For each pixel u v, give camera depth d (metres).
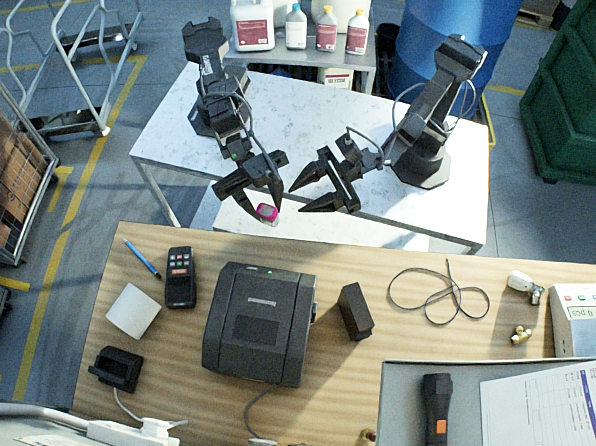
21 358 1.702
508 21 1.423
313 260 1.023
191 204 2.149
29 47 3.042
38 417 0.569
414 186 1.119
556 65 1.967
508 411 0.409
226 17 3.023
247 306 0.788
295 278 0.837
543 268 0.992
